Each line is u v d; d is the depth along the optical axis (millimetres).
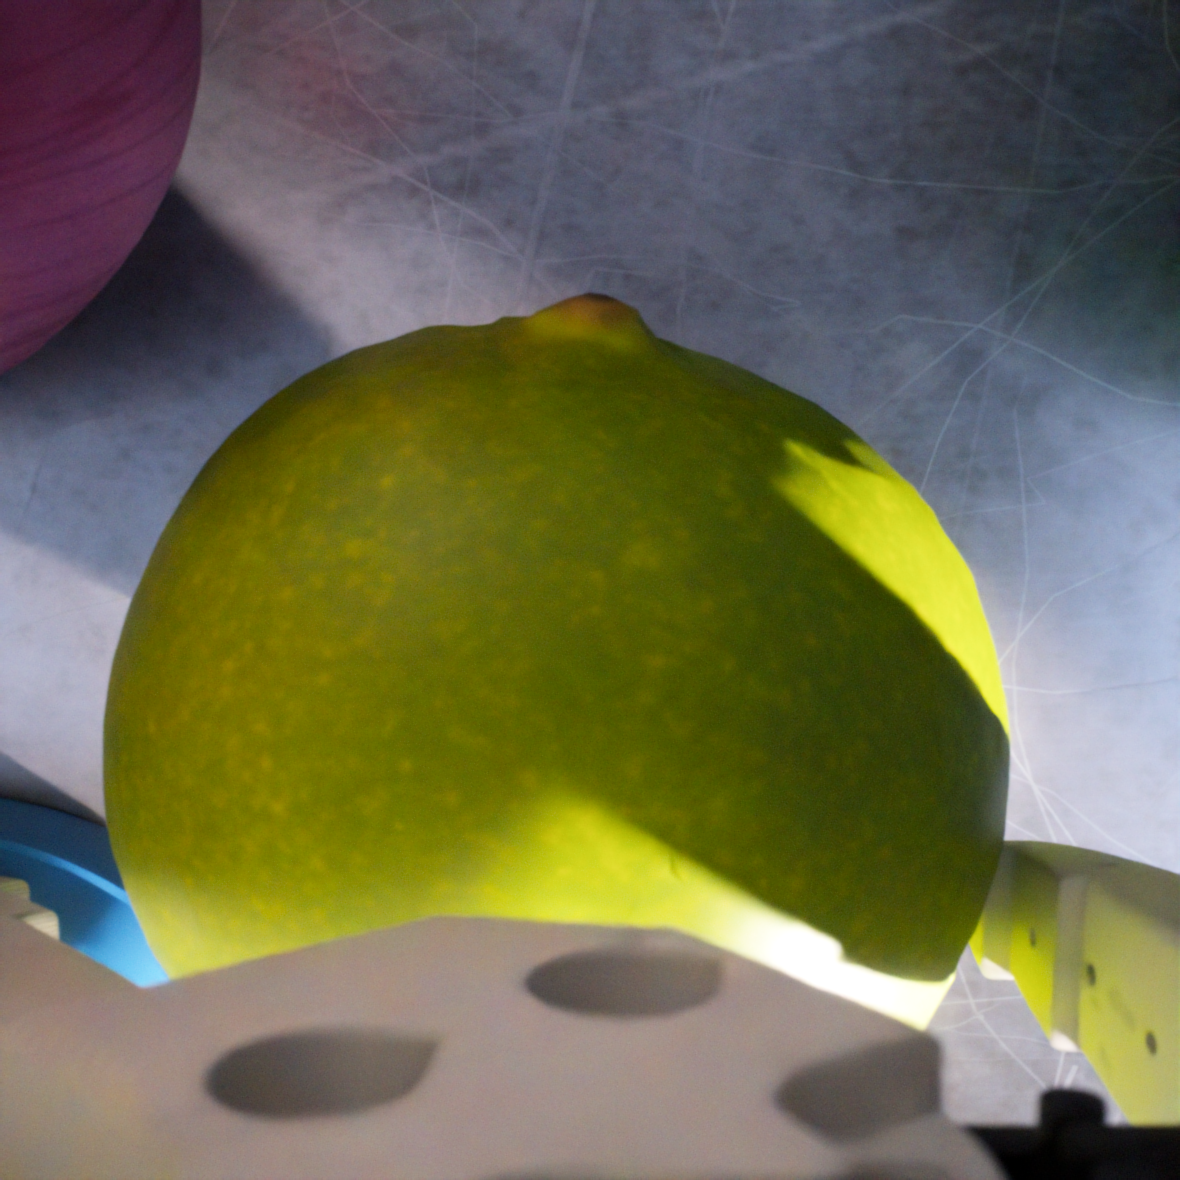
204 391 139
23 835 135
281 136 136
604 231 138
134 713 92
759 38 136
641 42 136
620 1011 50
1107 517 141
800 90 136
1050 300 139
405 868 81
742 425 92
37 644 141
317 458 88
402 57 136
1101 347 139
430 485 84
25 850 133
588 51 136
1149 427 140
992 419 140
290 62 135
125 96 95
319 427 91
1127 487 141
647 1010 50
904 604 91
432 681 81
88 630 141
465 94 136
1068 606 142
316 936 83
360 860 81
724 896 82
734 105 136
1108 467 141
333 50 135
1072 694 143
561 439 86
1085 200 138
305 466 88
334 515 85
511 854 80
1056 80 137
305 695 82
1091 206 138
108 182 97
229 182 137
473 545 82
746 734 81
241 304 138
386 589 82
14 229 93
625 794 80
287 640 84
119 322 138
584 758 80
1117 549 142
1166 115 137
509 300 138
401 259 138
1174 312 139
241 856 85
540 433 86
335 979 51
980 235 138
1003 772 101
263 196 137
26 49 86
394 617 82
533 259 138
